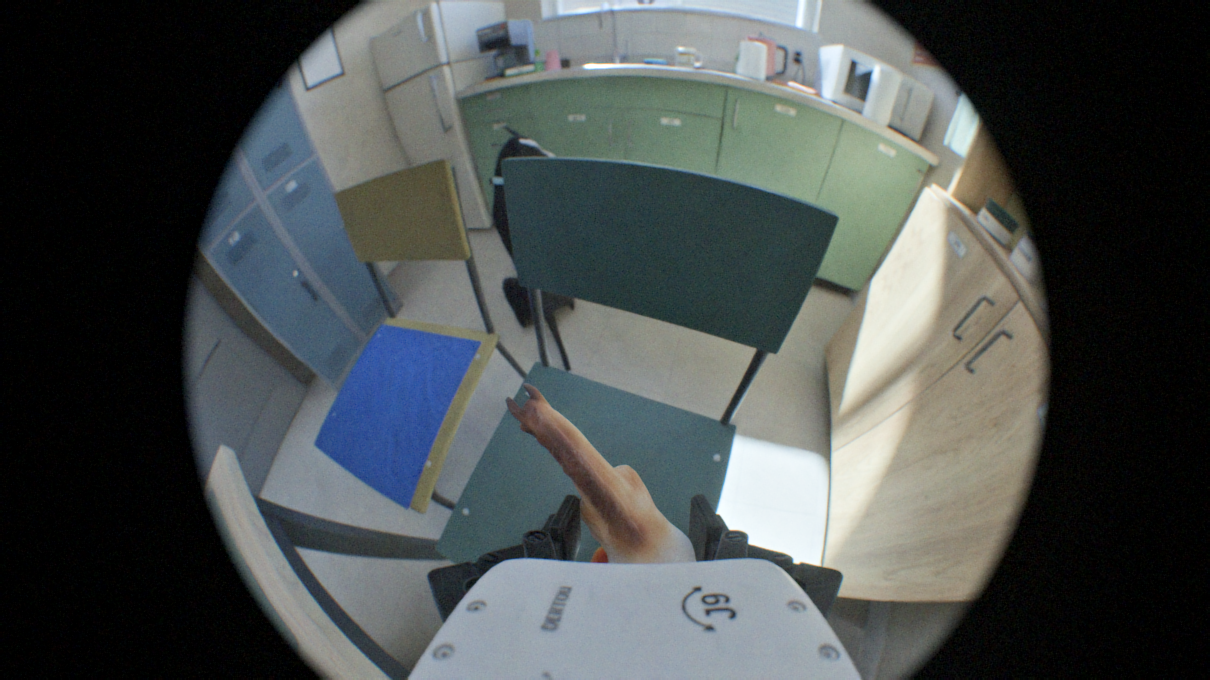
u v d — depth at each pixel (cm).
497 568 7.3
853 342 79.2
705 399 100.8
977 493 20.8
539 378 54.3
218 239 31.1
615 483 13.1
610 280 35.9
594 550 37.3
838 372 86.0
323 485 77.9
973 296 29.2
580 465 12.3
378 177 36.2
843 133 69.1
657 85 81.7
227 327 52.0
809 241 23.5
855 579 42.8
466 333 61.3
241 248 41.8
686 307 34.5
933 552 25.3
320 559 59.8
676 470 44.0
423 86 89.3
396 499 40.0
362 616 51.6
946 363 36.6
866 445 60.2
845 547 52.4
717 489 41.8
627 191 27.4
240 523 10.8
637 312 37.8
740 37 83.1
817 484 80.1
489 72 107.8
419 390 52.9
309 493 74.6
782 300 28.9
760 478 83.6
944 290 38.3
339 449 44.3
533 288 41.5
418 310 132.0
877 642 38.6
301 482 76.6
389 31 58.6
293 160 49.6
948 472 29.5
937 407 37.3
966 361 28.5
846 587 44.2
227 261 37.3
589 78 84.7
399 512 76.8
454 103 99.9
